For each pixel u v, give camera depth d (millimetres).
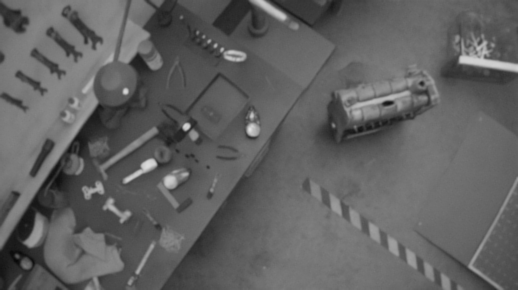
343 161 2740
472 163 2719
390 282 2622
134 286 1789
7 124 1437
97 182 1841
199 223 1841
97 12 1548
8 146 1519
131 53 1783
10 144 1525
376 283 2622
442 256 2647
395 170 2733
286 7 1909
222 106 1918
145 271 1807
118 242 1825
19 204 1681
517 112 2799
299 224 2679
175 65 1939
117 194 1857
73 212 1843
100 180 1866
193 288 2613
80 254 1772
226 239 2662
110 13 1633
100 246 1798
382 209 2694
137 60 1951
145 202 1853
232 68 1947
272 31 2813
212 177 1872
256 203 2698
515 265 2565
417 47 2863
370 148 2754
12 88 1350
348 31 2875
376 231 2672
